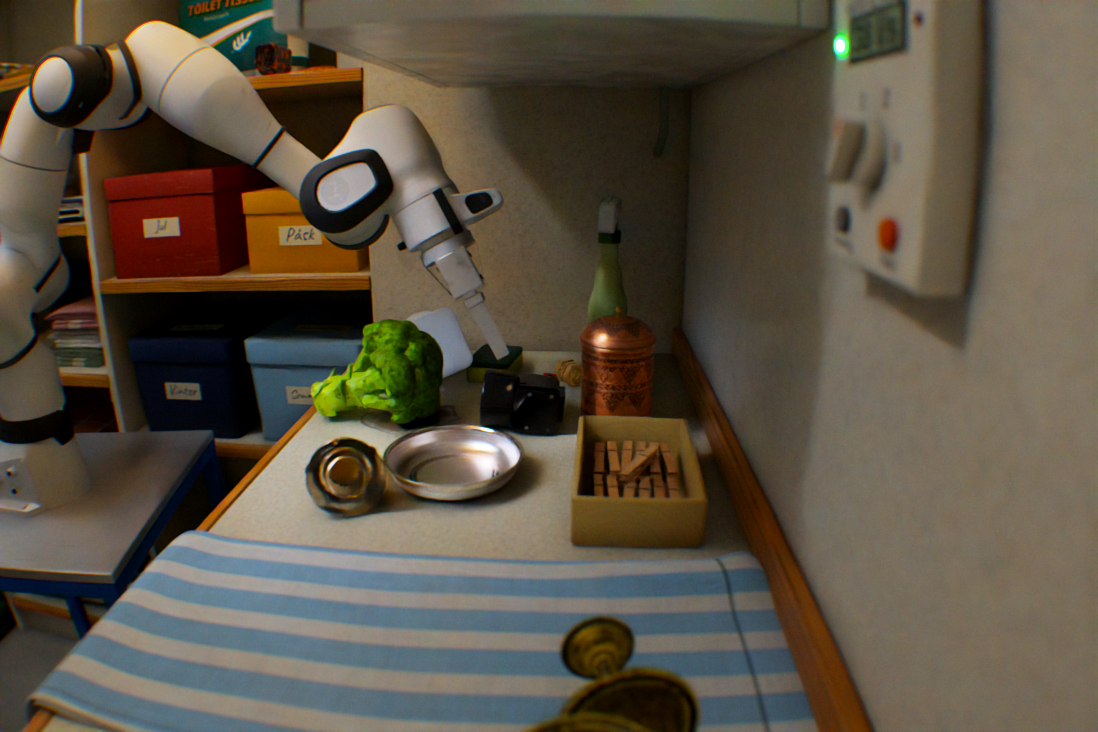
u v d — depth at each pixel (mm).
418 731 385
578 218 1094
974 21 234
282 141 846
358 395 846
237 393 1298
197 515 1586
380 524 629
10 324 775
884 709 320
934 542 291
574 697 332
